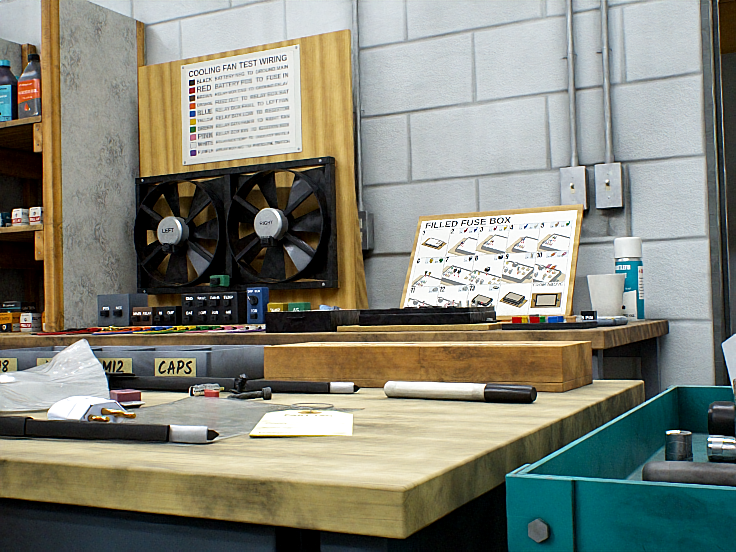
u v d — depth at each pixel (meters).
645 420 0.657
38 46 3.294
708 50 2.256
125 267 2.944
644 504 0.378
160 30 3.053
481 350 0.788
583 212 2.391
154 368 0.927
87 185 2.809
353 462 0.445
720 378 2.229
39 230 2.708
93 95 2.848
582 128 2.396
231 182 2.664
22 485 0.483
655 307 2.303
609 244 2.361
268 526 0.429
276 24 2.841
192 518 0.449
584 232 2.388
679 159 2.286
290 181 2.647
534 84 2.458
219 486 0.424
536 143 2.453
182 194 2.826
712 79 2.264
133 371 0.938
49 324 2.677
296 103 2.640
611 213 2.357
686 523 0.371
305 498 0.403
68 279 2.725
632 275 2.174
